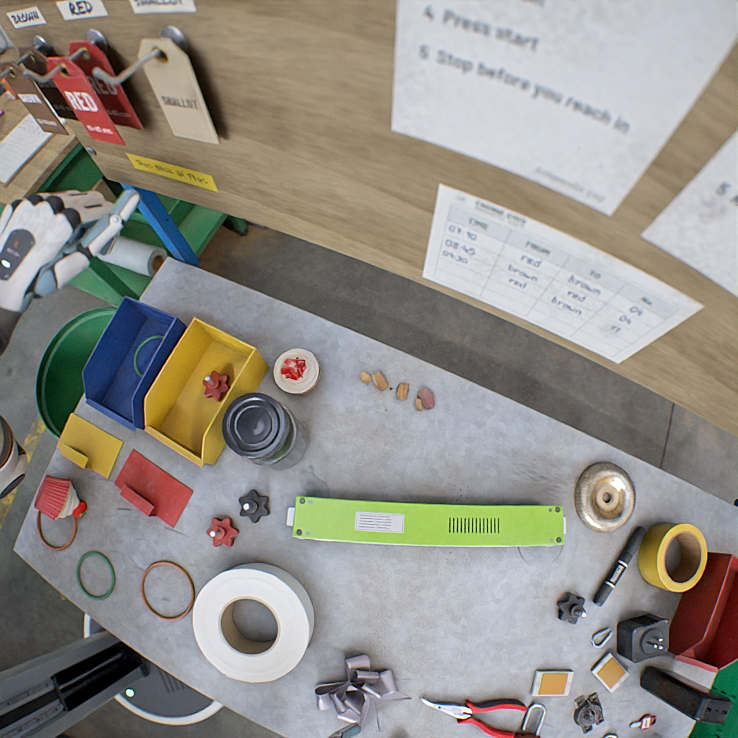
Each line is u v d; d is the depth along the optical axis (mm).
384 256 375
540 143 192
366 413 582
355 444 569
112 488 551
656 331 280
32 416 1403
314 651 487
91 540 527
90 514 539
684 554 499
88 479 554
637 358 325
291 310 629
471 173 237
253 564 505
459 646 486
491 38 148
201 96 237
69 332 968
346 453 566
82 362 1068
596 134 169
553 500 541
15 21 205
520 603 501
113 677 874
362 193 303
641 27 109
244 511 531
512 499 543
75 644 773
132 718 1073
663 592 492
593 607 493
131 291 1125
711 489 1284
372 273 1553
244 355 605
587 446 562
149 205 516
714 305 222
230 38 198
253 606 505
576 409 1390
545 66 149
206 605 456
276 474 558
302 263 1571
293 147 281
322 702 448
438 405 584
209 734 1070
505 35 144
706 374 288
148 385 534
